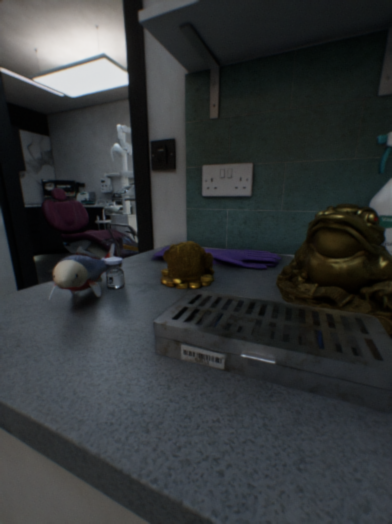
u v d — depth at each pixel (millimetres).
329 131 560
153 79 708
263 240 679
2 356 233
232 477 133
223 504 121
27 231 1314
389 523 114
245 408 177
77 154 4950
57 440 159
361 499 123
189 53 572
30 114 4768
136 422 165
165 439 154
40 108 4695
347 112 538
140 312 326
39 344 253
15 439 237
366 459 142
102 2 2155
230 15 453
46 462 220
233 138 649
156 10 453
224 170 671
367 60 505
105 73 2765
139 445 150
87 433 157
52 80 2935
